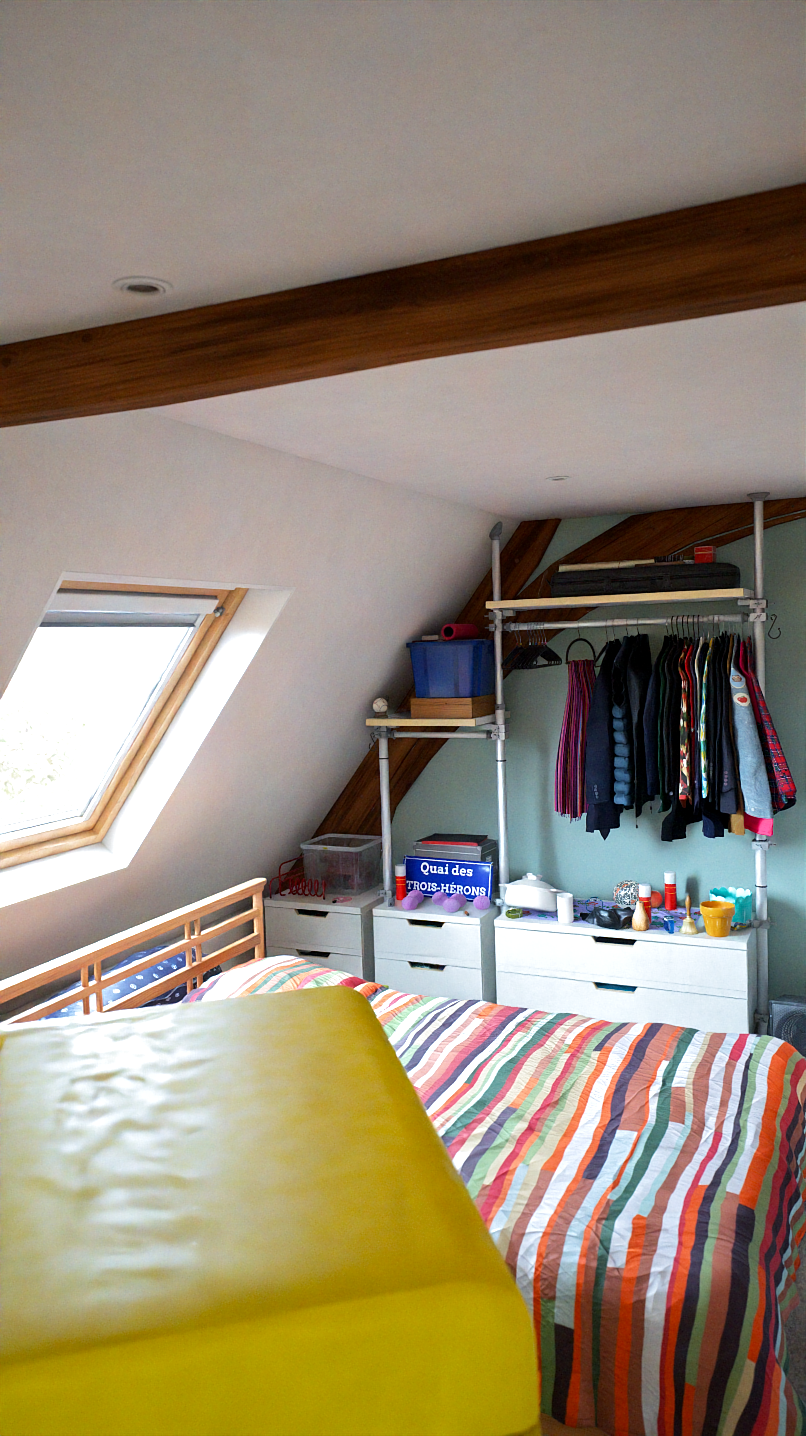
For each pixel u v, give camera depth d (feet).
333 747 16.643
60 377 6.190
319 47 3.323
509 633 16.960
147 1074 4.431
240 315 5.644
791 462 11.818
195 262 5.095
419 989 16.291
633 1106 9.602
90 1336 2.775
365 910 16.781
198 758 12.994
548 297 4.936
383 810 17.141
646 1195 8.144
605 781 15.013
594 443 10.188
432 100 3.661
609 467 11.673
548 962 15.358
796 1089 10.334
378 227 4.738
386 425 9.006
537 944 15.408
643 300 4.756
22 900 11.795
